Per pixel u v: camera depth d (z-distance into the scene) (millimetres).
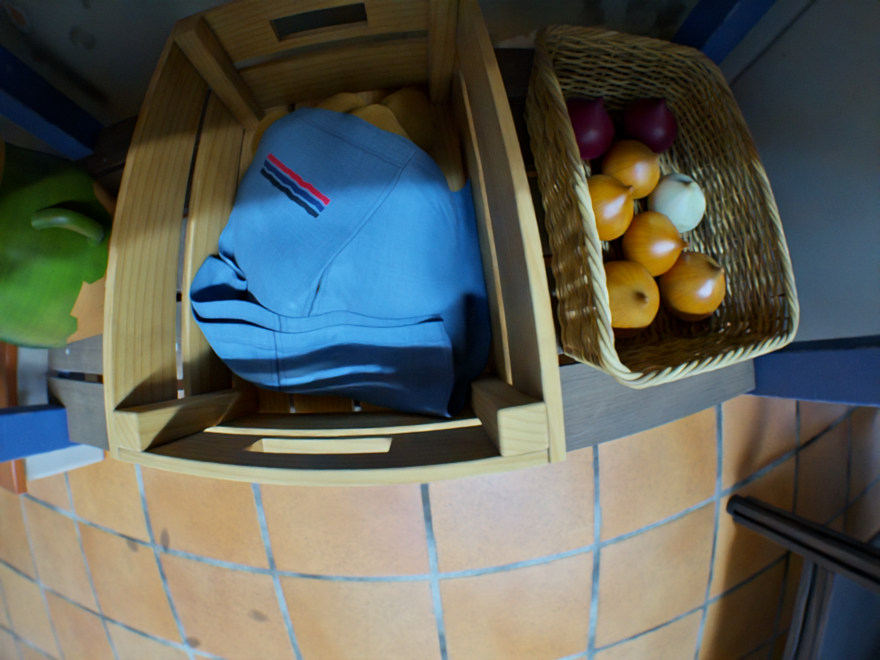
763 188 231
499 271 226
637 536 382
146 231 197
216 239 294
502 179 192
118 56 342
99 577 339
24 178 150
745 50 336
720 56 323
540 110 295
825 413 400
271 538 392
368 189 255
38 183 162
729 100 253
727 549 355
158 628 322
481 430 191
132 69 376
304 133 274
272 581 372
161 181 215
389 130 260
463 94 283
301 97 355
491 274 254
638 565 367
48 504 371
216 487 410
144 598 339
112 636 299
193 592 355
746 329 251
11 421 203
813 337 288
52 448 250
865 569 119
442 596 370
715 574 344
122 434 139
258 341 248
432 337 254
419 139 310
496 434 150
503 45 477
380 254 241
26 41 235
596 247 214
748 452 401
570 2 386
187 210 359
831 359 189
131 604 331
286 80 324
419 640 347
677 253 270
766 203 229
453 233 299
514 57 398
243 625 343
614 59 294
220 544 385
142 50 352
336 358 270
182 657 307
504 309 220
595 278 211
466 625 354
